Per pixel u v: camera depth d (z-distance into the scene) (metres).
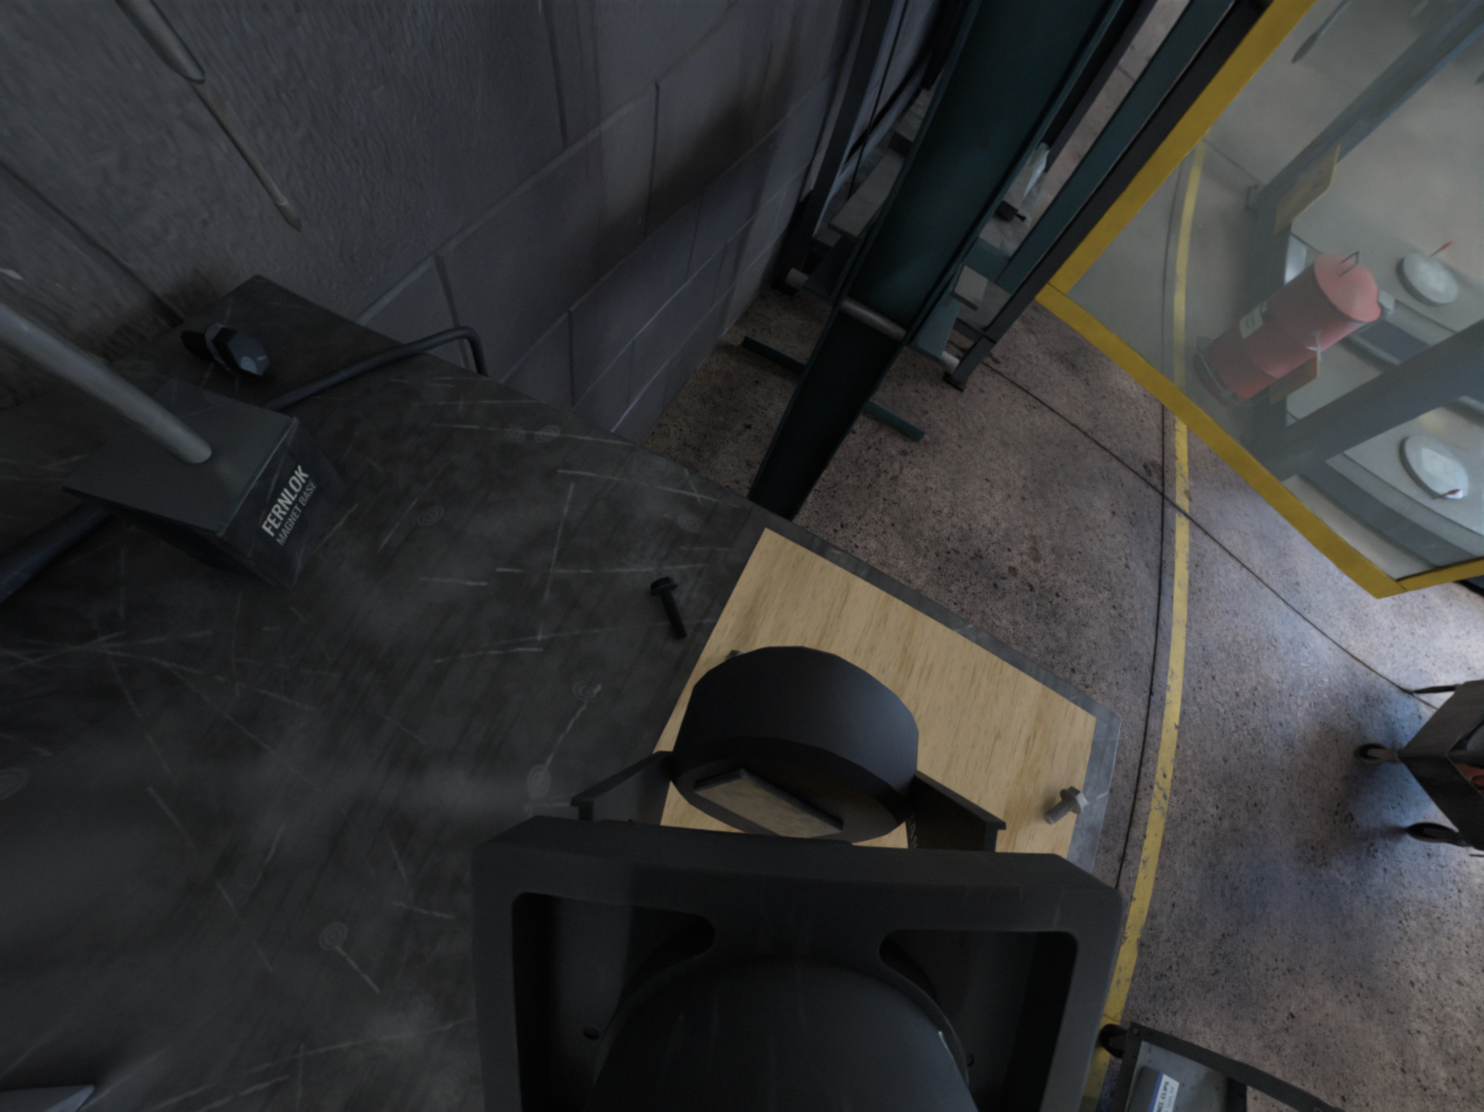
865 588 0.286
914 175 0.475
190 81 0.130
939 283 0.556
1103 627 1.553
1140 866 1.390
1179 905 1.402
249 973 0.174
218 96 0.229
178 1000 0.167
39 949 0.163
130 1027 0.163
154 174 0.220
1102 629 1.549
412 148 0.300
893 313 0.643
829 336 0.717
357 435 0.235
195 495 0.161
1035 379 1.781
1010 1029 0.085
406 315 0.368
